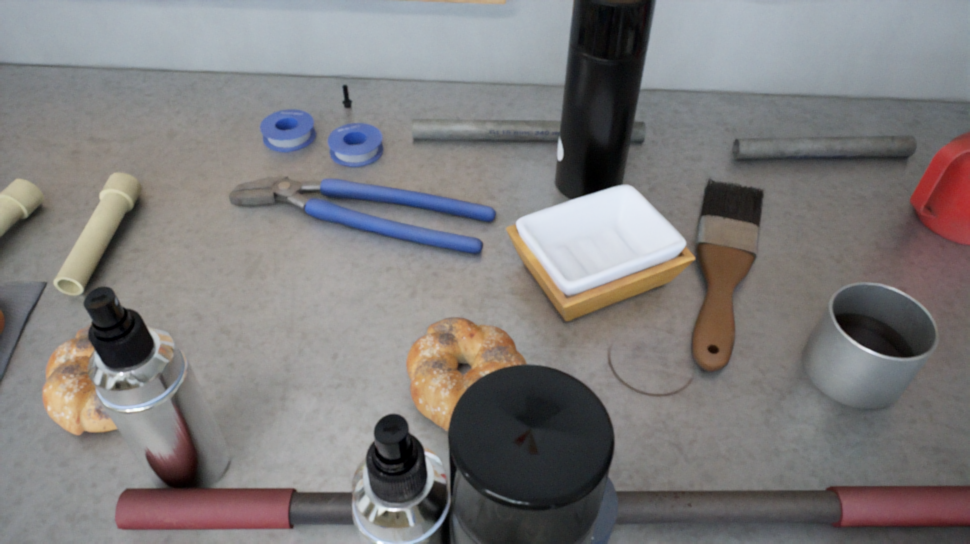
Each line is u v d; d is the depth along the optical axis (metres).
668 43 0.784
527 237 0.569
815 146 0.711
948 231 0.634
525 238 0.572
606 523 0.427
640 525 0.451
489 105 0.789
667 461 0.483
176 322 0.566
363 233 0.641
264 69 0.838
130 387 0.381
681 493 0.445
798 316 0.575
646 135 0.751
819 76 0.801
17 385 0.523
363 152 0.701
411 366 0.515
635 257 0.552
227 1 0.781
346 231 0.643
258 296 0.586
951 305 0.585
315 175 0.699
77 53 0.839
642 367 0.538
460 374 0.507
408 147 0.733
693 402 0.517
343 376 0.530
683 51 0.789
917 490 0.444
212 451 0.454
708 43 0.781
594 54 0.561
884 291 0.519
